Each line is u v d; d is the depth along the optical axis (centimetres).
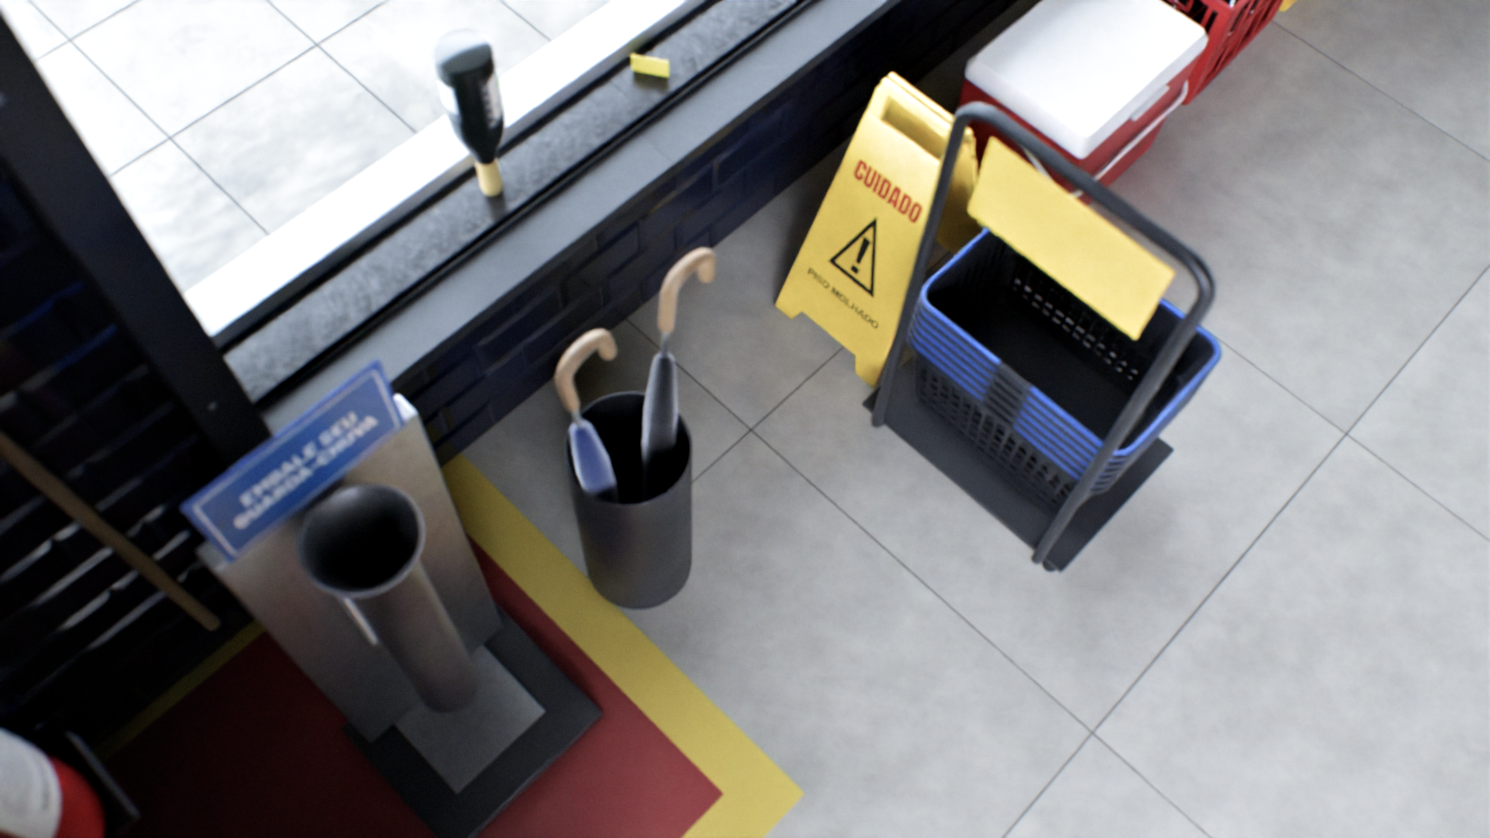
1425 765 230.9
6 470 161.8
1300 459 258.9
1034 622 240.6
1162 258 280.6
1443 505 255.4
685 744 227.5
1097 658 237.8
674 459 220.8
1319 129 299.6
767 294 272.3
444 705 203.9
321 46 299.5
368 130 288.5
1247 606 243.7
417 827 219.1
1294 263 281.4
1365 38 313.7
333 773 222.8
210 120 288.1
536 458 252.4
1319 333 273.1
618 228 239.1
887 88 223.3
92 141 284.1
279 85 293.6
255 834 217.6
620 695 231.1
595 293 249.3
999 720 231.7
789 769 226.2
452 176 212.1
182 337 158.1
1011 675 235.7
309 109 290.7
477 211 209.7
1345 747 231.9
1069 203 167.6
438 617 178.0
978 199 181.2
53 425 163.3
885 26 268.4
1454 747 232.7
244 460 138.4
